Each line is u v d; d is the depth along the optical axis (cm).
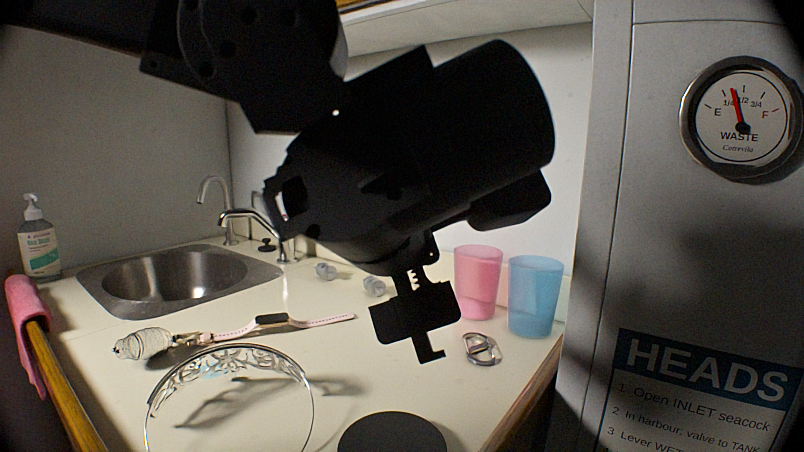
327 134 16.5
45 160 69.6
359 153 16.0
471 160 14.7
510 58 14.5
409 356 46.3
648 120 28.1
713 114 24.9
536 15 44.8
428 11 44.7
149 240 89.3
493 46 15.2
